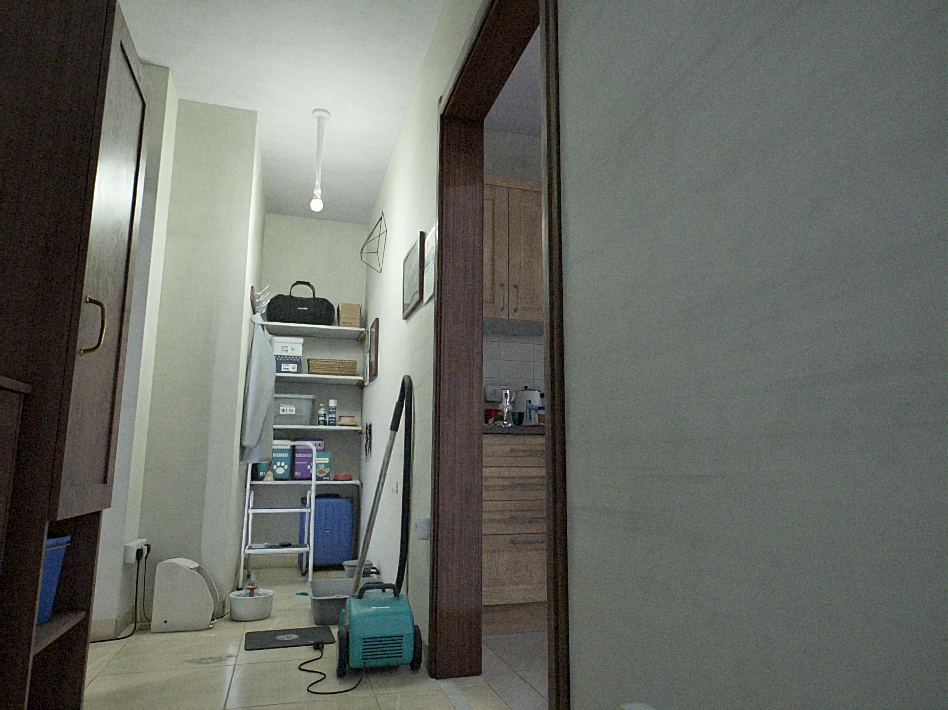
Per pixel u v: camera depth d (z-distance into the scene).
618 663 1.028
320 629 2.825
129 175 1.844
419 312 2.820
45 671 1.694
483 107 2.471
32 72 1.516
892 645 0.573
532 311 3.192
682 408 0.898
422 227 2.860
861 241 0.628
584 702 1.133
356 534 4.723
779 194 0.739
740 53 0.819
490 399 3.353
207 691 2.058
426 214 2.786
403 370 3.139
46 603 1.597
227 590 3.278
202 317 3.241
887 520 0.584
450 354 2.380
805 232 0.698
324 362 4.578
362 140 3.810
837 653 0.629
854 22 0.650
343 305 4.687
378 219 4.465
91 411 1.612
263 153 3.974
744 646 0.754
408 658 2.213
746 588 0.756
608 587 1.072
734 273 0.807
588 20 1.272
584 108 1.267
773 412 0.729
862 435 0.615
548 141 1.411
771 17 0.767
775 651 0.707
